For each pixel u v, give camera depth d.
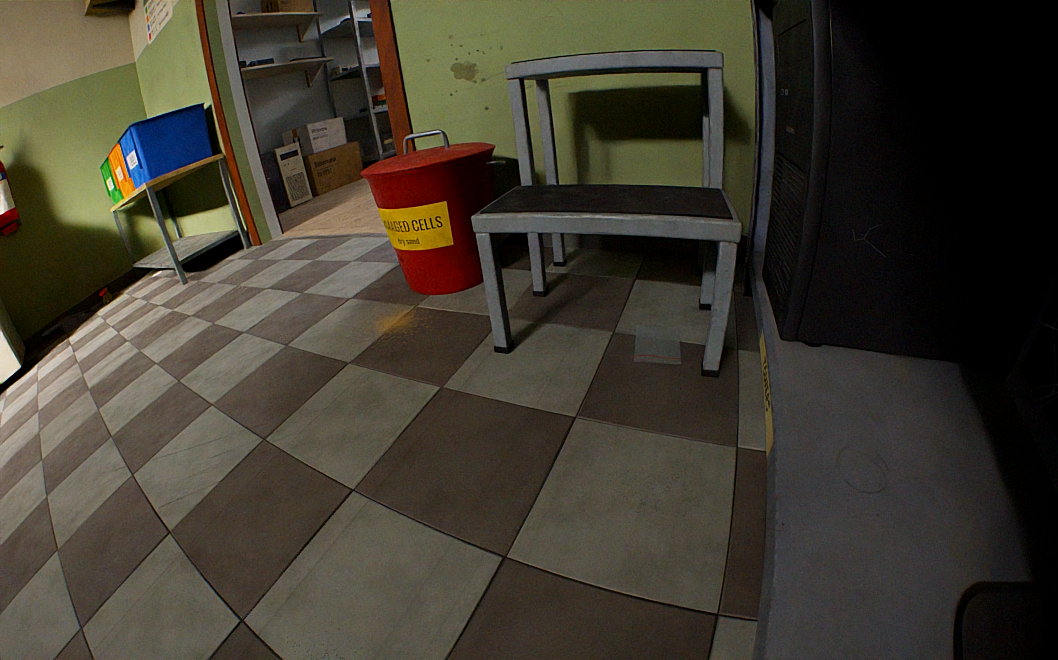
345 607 0.306
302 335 0.781
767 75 0.489
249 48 2.068
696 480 0.382
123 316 1.195
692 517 0.346
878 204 0.287
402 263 0.833
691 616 0.263
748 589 0.269
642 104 0.727
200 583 0.315
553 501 0.393
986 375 0.281
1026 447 0.183
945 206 0.244
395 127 0.994
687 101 0.682
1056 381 0.104
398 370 0.630
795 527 0.236
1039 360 0.126
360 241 1.309
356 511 0.406
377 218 1.565
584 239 0.946
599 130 0.799
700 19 0.576
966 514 0.175
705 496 0.363
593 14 0.658
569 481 0.412
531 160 0.645
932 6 0.152
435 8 0.772
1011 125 0.156
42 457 0.490
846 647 0.148
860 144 0.269
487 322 0.720
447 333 0.707
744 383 0.491
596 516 0.369
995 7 0.122
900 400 0.303
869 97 0.240
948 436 0.244
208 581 0.320
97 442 0.531
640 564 0.316
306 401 0.590
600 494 0.391
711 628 0.249
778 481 0.275
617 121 0.771
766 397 0.379
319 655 0.262
